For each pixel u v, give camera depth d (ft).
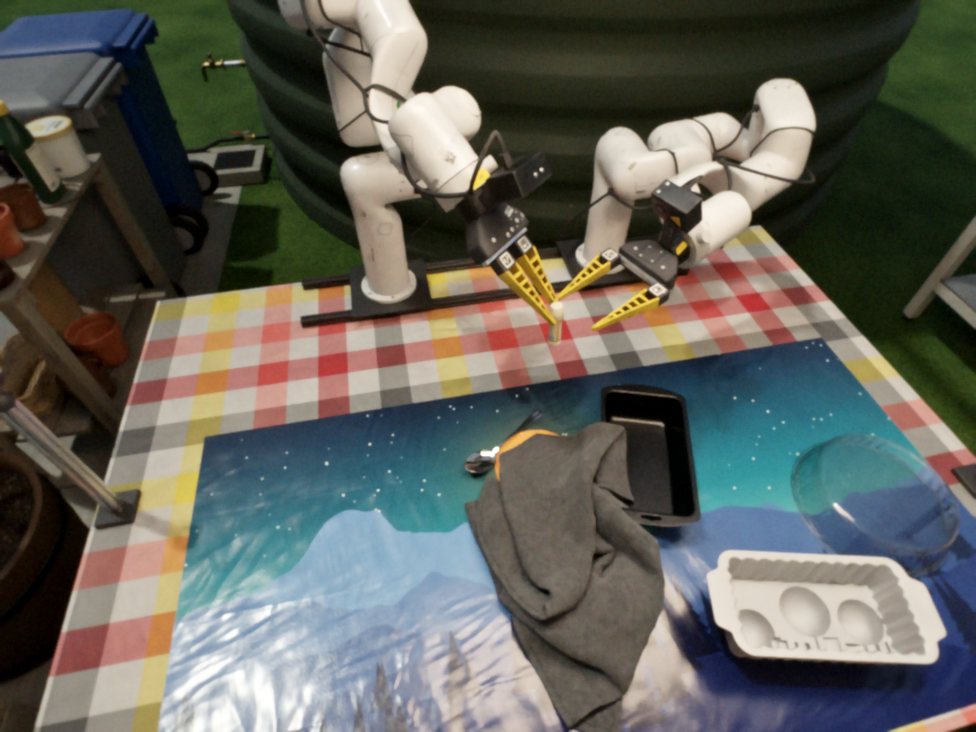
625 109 5.762
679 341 3.851
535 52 5.473
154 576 2.712
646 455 3.207
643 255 2.654
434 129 2.139
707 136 3.551
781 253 4.557
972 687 2.396
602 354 3.761
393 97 2.586
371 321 3.964
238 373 3.620
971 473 3.098
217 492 3.027
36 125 4.918
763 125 3.406
